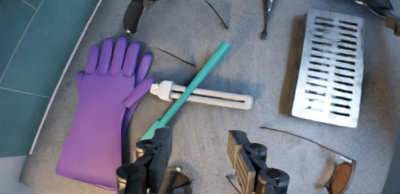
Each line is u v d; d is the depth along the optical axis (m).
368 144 0.294
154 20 0.409
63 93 0.399
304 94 0.298
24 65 0.321
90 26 0.430
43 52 0.350
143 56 0.381
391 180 0.980
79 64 0.410
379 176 0.277
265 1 0.383
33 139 0.378
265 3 0.382
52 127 0.384
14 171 0.354
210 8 0.397
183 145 0.339
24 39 0.307
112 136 0.342
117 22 0.422
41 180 0.360
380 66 0.320
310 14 0.328
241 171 0.114
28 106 0.350
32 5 0.300
